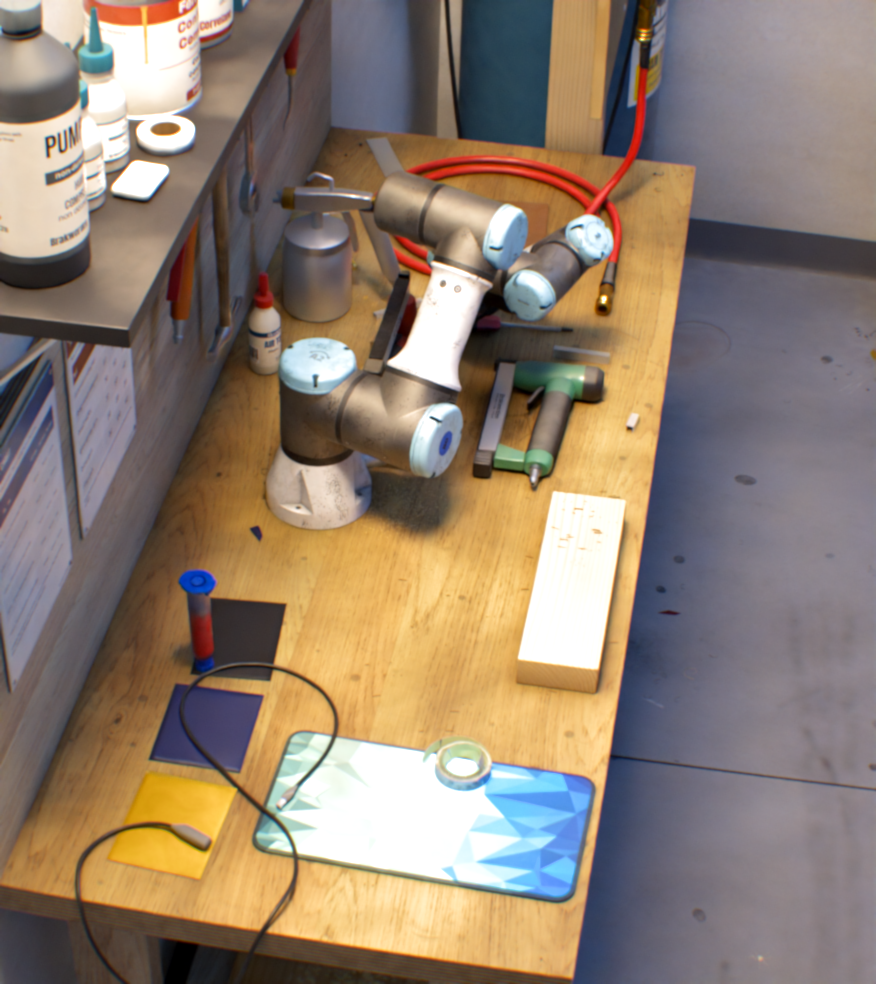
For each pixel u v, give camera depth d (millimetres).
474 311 2385
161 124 1855
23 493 1969
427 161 3205
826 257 4641
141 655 2312
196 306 2572
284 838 2097
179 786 2153
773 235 4632
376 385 2391
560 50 3142
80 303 1643
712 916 3179
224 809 2129
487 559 2459
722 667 3632
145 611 2370
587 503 2486
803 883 3235
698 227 4655
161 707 2247
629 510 2538
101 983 2208
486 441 2599
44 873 2051
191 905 2026
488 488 2566
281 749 2203
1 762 2007
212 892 2041
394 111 4007
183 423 2583
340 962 2012
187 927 2022
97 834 2097
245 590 2404
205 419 2663
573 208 3104
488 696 2275
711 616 3739
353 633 2351
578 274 2600
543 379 2695
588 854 2095
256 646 2328
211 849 2084
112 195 1777
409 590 2412
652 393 2733
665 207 3115
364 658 2319
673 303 2906
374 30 3670
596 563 2399
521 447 2633
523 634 2301
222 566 2436
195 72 1894
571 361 2786
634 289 2931
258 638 2339
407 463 2368
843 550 3894
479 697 2274
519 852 2091
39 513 2027
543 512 2531
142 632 2342
